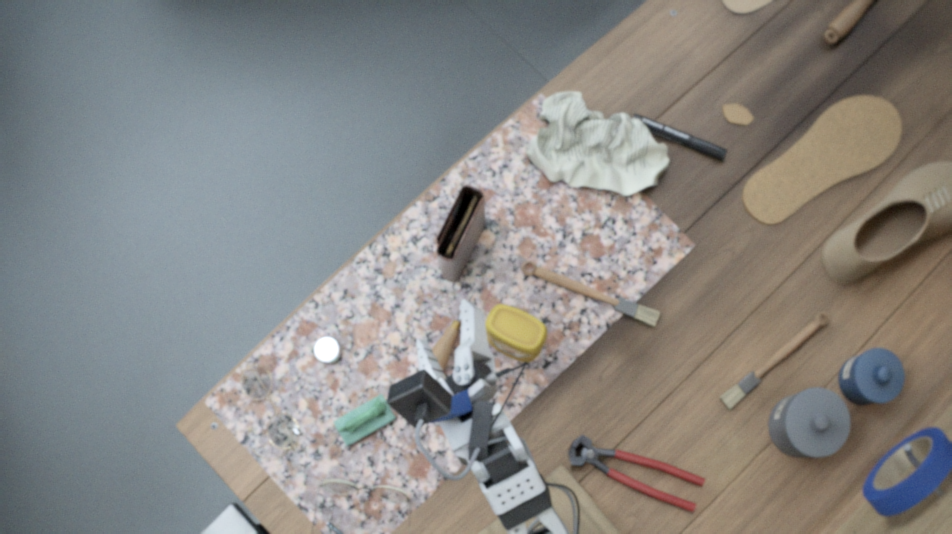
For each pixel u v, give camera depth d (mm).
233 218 2163
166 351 2136
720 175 1249
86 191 2170
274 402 1221
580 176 1239
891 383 1155
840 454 1217
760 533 1208
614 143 1228
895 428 1220
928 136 1256
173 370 2132
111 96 2192
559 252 1238
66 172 2175
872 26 1271
